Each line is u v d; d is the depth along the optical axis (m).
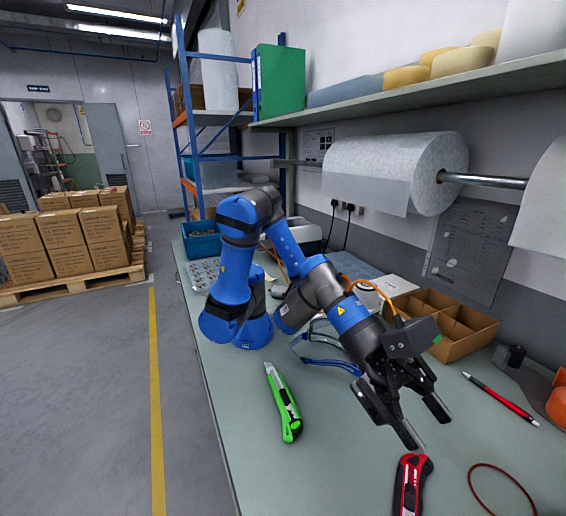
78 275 2.638
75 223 2.442
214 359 0.668
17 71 4.144
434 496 0.401
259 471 0.436
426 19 0.792
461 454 0.454
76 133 7.501
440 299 0.824
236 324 0.543
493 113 0.683
